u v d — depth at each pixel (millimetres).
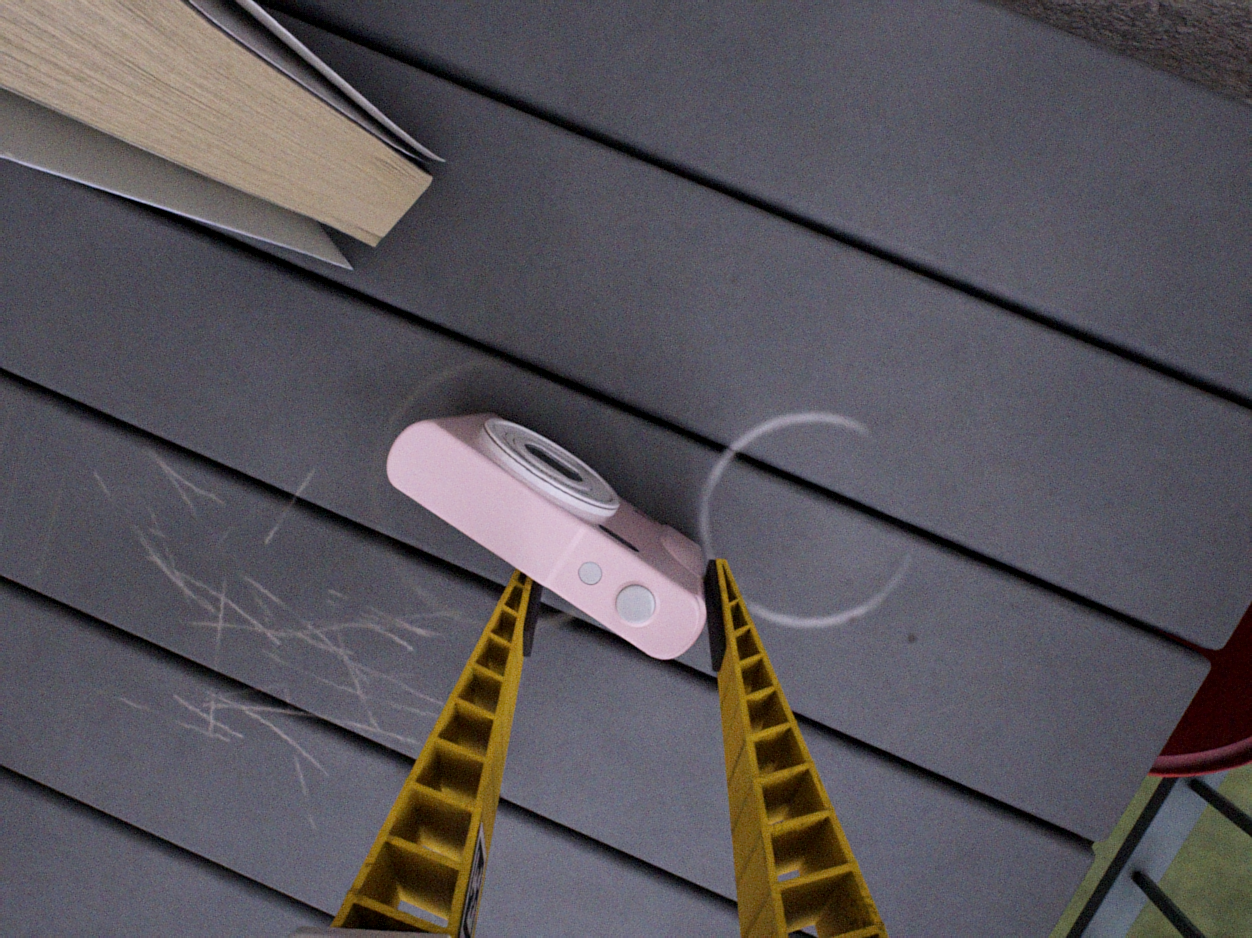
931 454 205
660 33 196
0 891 260
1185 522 201
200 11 110
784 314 204
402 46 204
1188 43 248
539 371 229
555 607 225
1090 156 190
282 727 239
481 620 226
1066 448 201
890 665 215
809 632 216
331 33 206
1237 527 200
